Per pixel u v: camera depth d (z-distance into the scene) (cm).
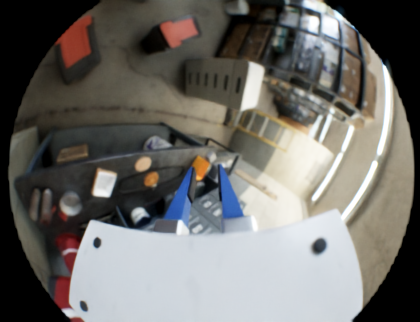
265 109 427.7
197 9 50.9
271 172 288.6
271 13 51.3
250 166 306.1
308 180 233.4
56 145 38.2
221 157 147.3
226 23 87.5
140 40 53.9
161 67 93.1
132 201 60.9
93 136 68.1
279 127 253.7
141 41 53.1
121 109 90.9
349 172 106.0
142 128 107.1
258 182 228.7
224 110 231.5
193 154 85.4
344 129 155.9
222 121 249.6
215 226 68.8
